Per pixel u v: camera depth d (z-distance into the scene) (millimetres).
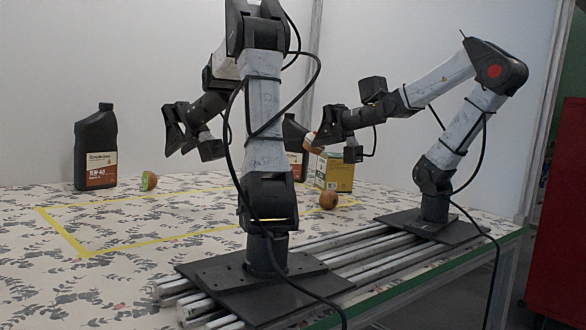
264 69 645
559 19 1094
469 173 1316
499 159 1248
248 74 644
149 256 748
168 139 999
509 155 1228
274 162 617
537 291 1969
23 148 1109
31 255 710
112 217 934
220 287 560
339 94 1677
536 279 1969
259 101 632
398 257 770
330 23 1690
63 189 1119
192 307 534
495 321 1244
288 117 1441
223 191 1248
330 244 817
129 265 705
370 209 1195
